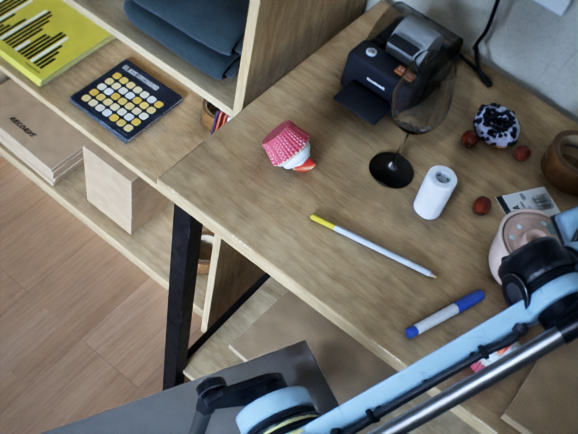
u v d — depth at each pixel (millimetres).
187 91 1844
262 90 1343
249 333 1683
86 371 1906
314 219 1136
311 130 1238
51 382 1877
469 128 1294
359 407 637
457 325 1078
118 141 1731
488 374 584
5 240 2075
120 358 1939
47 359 1908
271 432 642
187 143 1756
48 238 2099
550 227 864
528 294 602
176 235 1271
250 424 654
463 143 1260
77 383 1886
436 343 1057
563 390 1029
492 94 1349
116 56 1876
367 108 1236
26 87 1791
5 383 1856
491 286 1123
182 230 1247
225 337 1773
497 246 1090
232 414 1156
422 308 1085
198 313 2031
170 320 1513
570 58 1299
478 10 1357
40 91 1780
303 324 1714
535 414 1003
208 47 1345
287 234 1121
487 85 1355
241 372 1195
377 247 1121
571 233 755
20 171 2207
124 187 1879
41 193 2176
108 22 1424
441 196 1126
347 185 1187
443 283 1113
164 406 1147
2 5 1891
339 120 1259
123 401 1879
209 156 1179
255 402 655
